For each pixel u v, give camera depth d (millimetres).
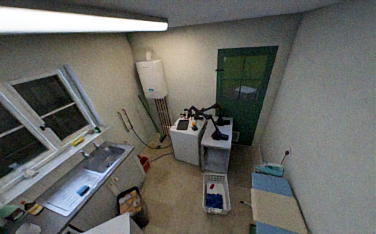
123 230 1144
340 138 874
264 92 2237
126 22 658
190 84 2549
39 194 1437
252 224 1763
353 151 776
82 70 1719
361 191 707
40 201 1381
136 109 2788
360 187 715
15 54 1181
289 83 1744
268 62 1974
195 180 2407
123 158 1798
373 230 634
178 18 1091
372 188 658
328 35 1099
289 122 1621
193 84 2531
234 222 1835
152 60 2335
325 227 914
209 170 2559
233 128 2866
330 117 979
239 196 2117
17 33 1094
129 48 2438
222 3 666
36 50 1303
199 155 2527
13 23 332
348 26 910
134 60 2592
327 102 1026
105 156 2017
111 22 581
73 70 1630
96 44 1856
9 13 321
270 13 1376
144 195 2249
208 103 2676
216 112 2744
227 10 907
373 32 737
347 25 919
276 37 1783
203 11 856
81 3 454
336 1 960
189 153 2533
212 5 692
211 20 1550
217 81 2363
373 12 750
